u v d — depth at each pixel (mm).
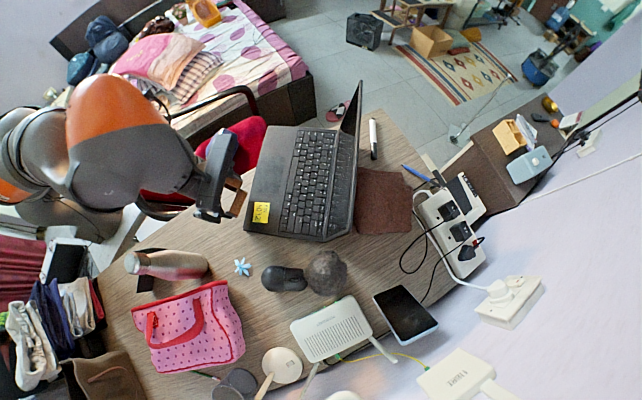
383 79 1581
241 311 469
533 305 217
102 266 648
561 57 1959
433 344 323
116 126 156
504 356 182
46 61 832
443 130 1449
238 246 510
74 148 134
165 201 685
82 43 973
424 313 327
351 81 1574
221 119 1053
